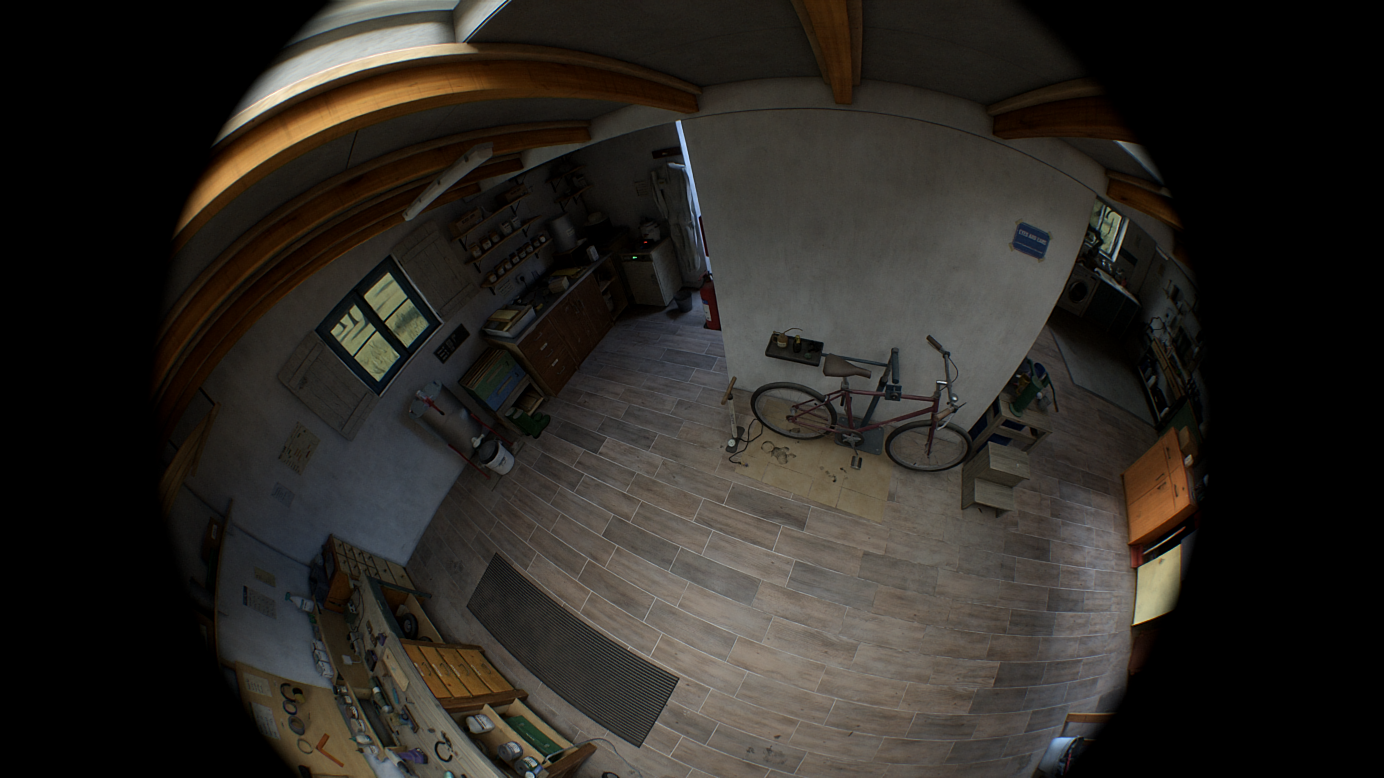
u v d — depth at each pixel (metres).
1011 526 1.336
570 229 2.993
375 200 0.873
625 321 3.771
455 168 0.818
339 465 1.599
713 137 1.136
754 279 1.747
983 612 1.101
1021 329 0.990
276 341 0.933
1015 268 0.819
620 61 0.555
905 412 1.948
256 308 0.606
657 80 0.731
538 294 3.021
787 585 1.678
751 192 1.309
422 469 2.421
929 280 1.180
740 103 0.943
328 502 1.482
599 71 0.555
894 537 1.654
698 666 1.474
